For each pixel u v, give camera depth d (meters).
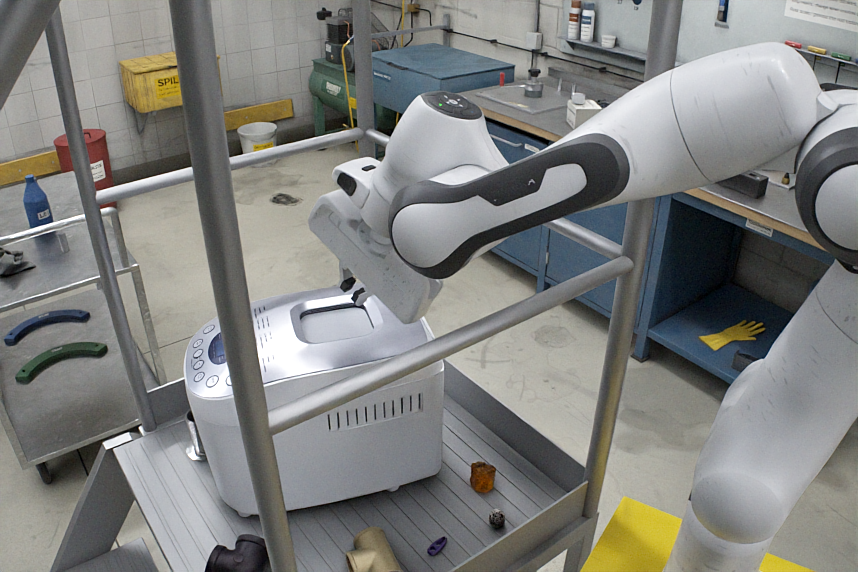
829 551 2.122
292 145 1.192
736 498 0.615
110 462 1.201
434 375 1.017
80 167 0.973
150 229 4.215
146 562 1.254
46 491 2.338
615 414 0.966
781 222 2.291
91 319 2.975
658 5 0.695
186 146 5.057
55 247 2.292
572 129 3.092
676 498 2.370
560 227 0.930
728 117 0.542
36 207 2.326
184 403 1.266
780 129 0.532
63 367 2.666
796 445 0.611
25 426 2.352
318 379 0.949
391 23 5.071
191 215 4.392
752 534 0.619
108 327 2.923
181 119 4.948
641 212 0.808
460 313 3.421
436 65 3.917
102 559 1.252
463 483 1.140
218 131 0.450
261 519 0.635
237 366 0.538
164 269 3.778
